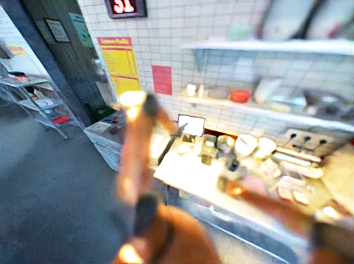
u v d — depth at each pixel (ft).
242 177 1.580
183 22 2.229
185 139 3.552
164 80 3.144
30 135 7.155
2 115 9.044
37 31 4.882
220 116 3.147
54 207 4.024
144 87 3.587
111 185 4.712
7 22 4.302
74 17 6.519
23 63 5.707
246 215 1.968
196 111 3.360
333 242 0.729
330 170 2.394
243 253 3.228
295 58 1.928
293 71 2.034
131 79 3.581
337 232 0.767
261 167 2.658
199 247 1.115
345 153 2.217
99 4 2.637
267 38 1.602
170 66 2.842
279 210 1.025
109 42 3.107
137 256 0.972
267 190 2.331
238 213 1.996
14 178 4.851
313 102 1.814
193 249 1.100
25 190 4.465
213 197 2.194
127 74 3.524
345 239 0.725
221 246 3.332
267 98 2.061
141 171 0.944
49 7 5.580
